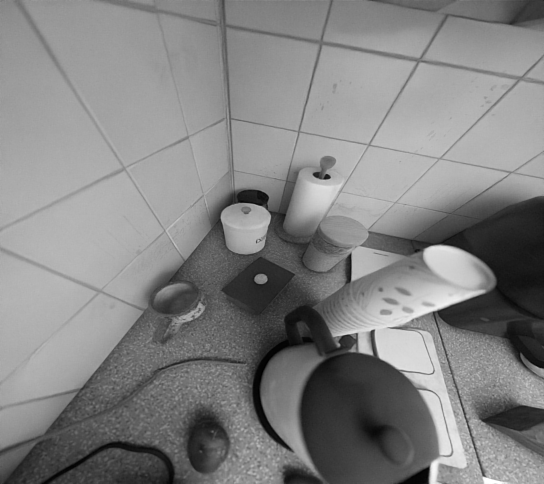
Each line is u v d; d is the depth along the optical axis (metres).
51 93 0.154
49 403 0.253
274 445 0.283
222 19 0.304
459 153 0.400
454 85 0.315
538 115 0.327
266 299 0.375
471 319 0.380
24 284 0.182
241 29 0.308
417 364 0.368
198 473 0.257
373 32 0.283
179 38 0.246
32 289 0.189
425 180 0.465
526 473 0.296
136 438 0.271
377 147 0.422
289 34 0.301
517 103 0.319
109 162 0.217
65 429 0.219
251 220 0.422
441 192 0.484
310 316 0.234
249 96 0.384
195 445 0.249
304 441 0.150
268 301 0.372
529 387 0.380
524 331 0.364
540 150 0.369
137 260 0.317
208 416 0.295
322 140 0.430
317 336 0.218
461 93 0.322
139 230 0.297
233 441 0.281
